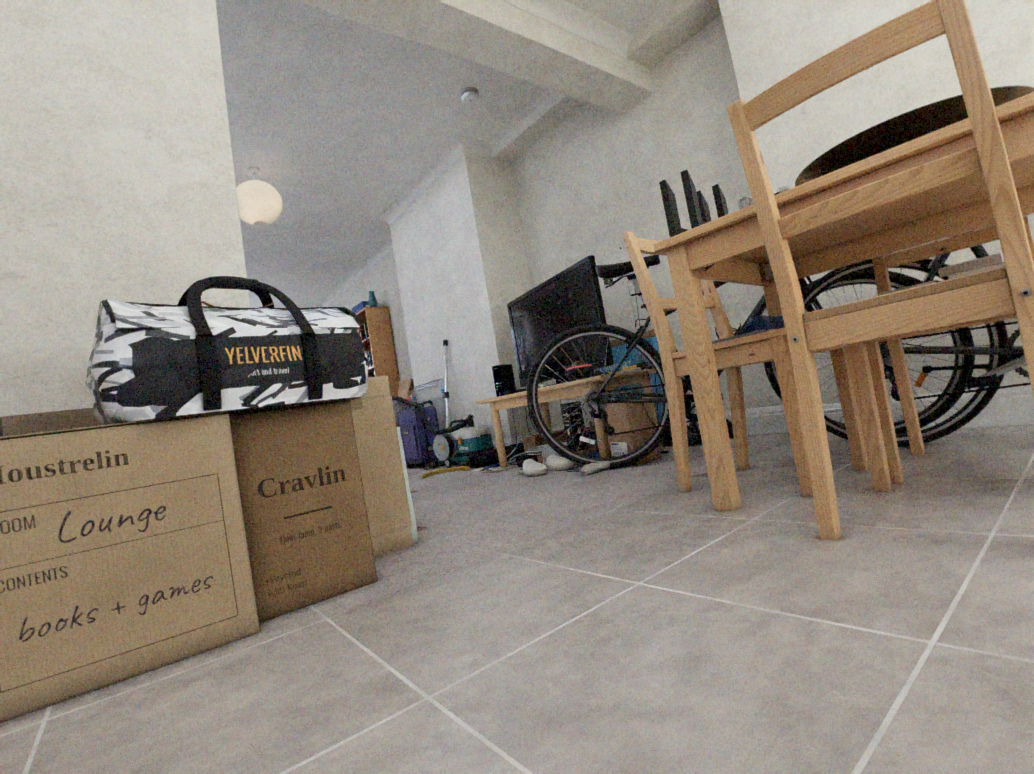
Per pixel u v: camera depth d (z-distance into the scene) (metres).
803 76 0.870
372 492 1.436
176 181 1.391
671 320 3.077
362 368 1.221
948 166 0.777
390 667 0.742
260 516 1.055
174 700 0.733
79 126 1.266
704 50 2.725
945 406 1.752
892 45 0.775
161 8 1.422
